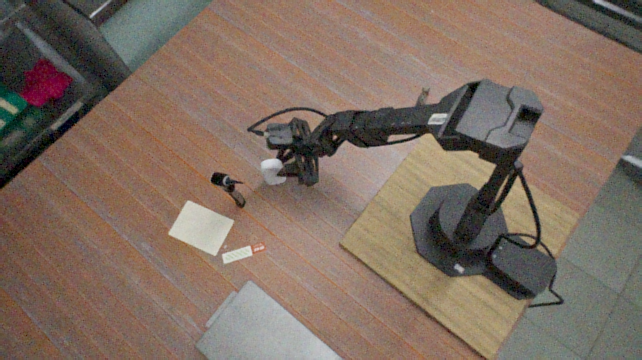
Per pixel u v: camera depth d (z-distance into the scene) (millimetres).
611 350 1529
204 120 1036
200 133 1023
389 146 989
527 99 500
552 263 805
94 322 869
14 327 873
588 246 1667
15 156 1334
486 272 848
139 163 1000
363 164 975
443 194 912
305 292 873
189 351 841
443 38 1097
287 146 767
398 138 996
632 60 1048
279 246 912
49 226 951
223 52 1110
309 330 829
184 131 1027
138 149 1014
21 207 970
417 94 1038
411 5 1142
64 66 1456
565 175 945
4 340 864
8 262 924
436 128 542
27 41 1502
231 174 979
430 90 1041
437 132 536
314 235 917
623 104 1004
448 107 551
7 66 1465
